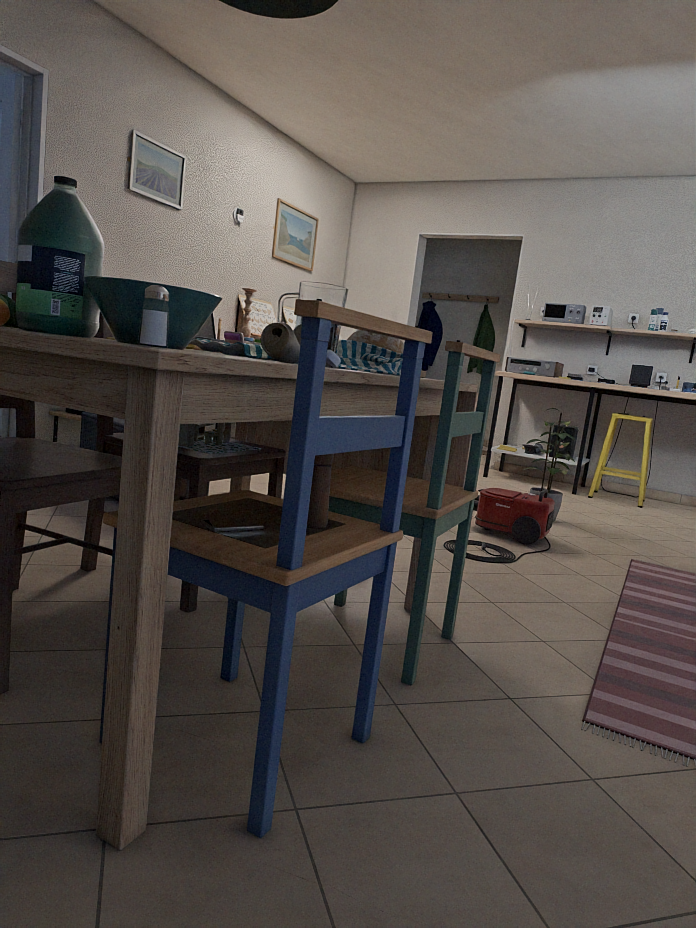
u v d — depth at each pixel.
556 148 4.644
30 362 0.980
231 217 4.658
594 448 5.332
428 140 4.800
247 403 1.056
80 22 3.343
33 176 3.310
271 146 4.917
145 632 0.918
